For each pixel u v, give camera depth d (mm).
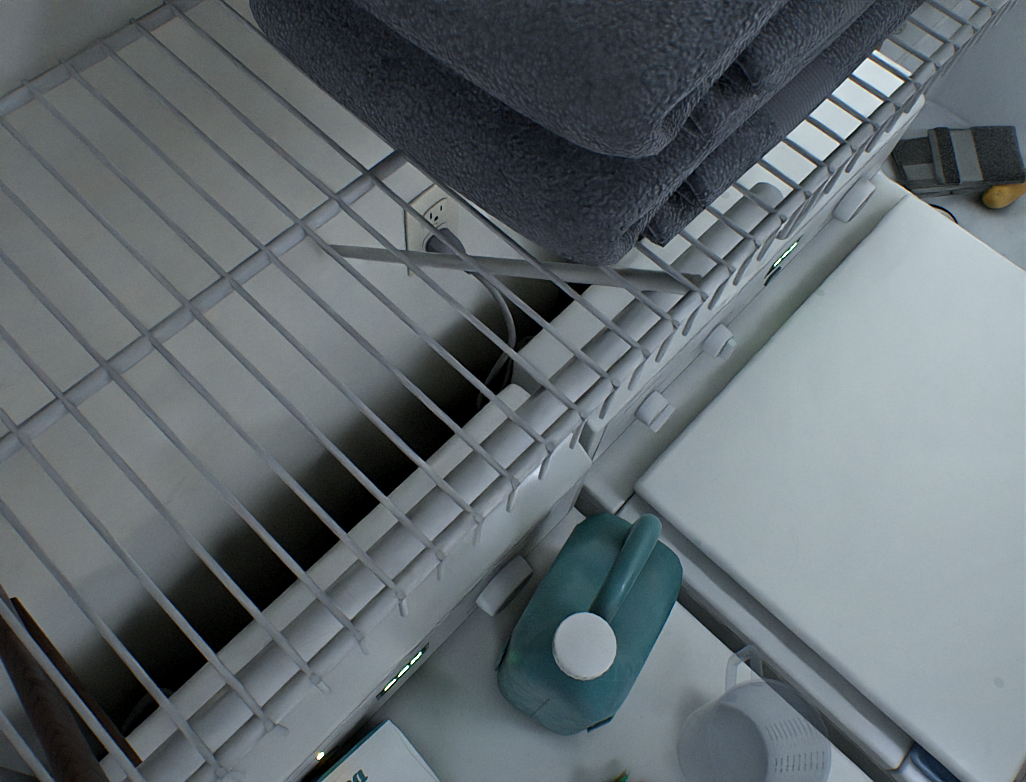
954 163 1708
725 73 326
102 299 569
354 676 792
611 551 831
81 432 649
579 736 931
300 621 372
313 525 1192
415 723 927
